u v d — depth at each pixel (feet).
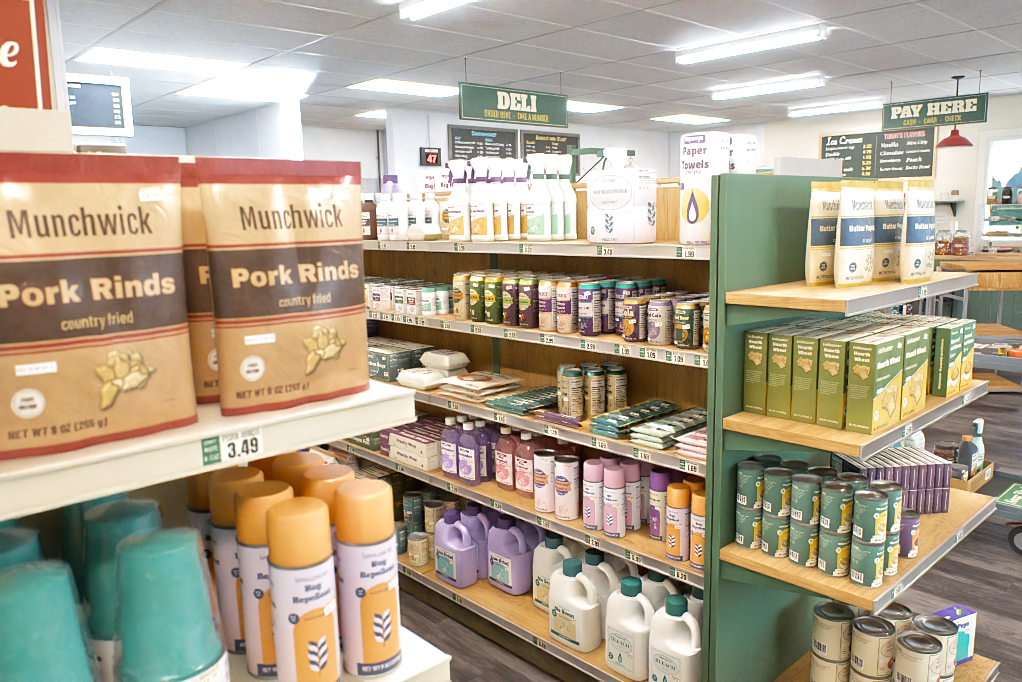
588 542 7.555
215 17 16.042
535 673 8.071
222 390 2.490
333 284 2.642
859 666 6.537
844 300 5.222
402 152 30.622
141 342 2.236
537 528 9.033
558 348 9.101
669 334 6.823
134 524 2.496
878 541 5.445
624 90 27.216
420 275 10.904
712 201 5.891
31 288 2.044
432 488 10.407
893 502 5.590
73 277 2.111
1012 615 8.930
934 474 6.748
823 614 6.790
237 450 2.379
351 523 2.648
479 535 9.287
